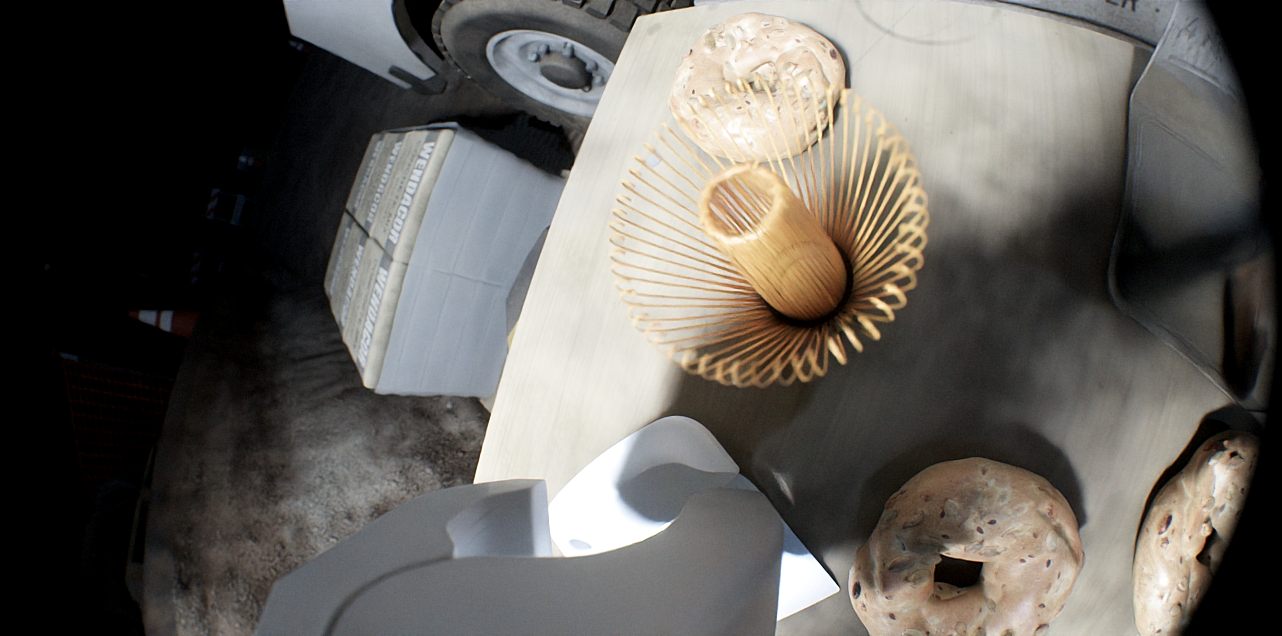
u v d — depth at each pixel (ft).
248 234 13.977
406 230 3.095
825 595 0.411
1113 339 0.259
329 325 7.105
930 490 0.324
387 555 0.171
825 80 0.485
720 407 0.567
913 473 0.395
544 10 2.125
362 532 0.192
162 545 1.358
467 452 4.265
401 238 3.102
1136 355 0.232
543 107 3.987
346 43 3.050
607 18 2.149
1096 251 0.285
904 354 0.434
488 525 0.296
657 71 0.769
